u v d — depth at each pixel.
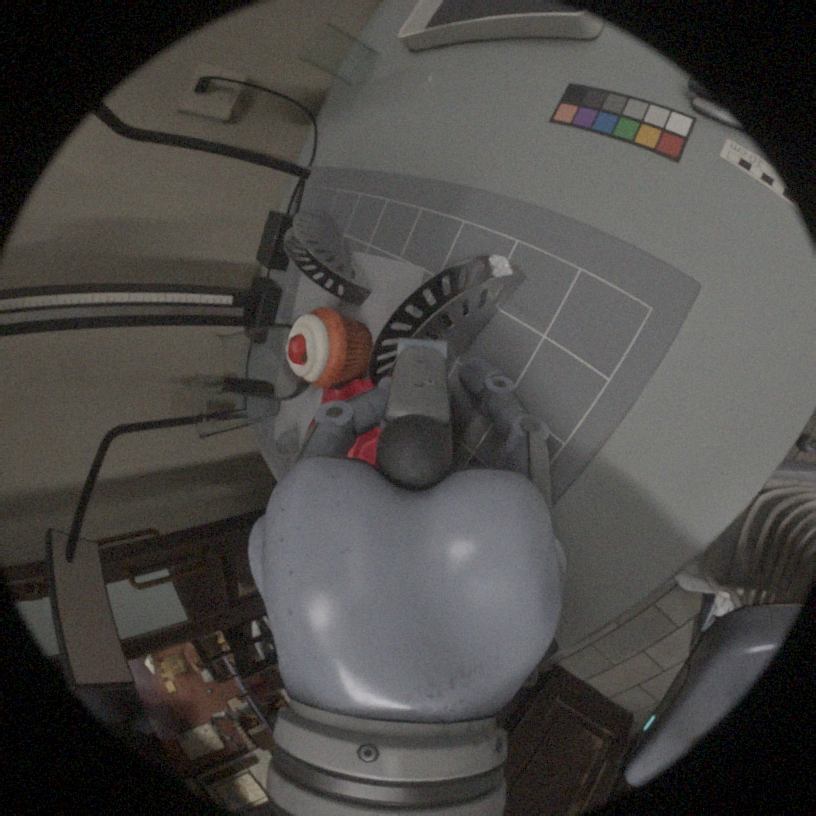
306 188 0.360
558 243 0.171
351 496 0.062
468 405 0.233
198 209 0.389
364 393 0.149
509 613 0.054
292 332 0.275
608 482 0.188
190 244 0.418
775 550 0.250
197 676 4.273
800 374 0.090
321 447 0.120
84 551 0.257
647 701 0.656
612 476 0.186
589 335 0.168
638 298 0.144
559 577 0.067
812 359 0.083
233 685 4.517
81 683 0.125
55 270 0.259
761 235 0.093
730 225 0.107
